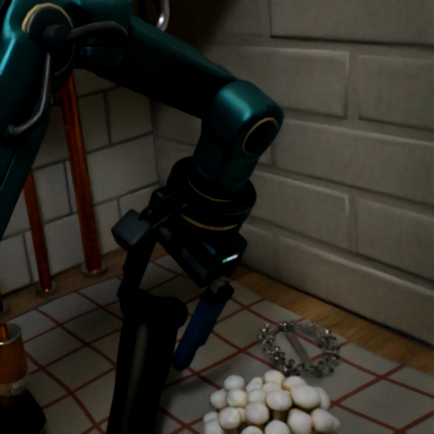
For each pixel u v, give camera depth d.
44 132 0.370
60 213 0.941
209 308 0.566
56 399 0.698
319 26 0.700
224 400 0.559
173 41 0.483
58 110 0.905
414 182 0.660
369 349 0.704
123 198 0.991
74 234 0.960
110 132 0.957
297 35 0.727
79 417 0.667
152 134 0.995
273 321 0.774
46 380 0.731
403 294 0.707
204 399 0.666
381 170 0.688
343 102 0.703
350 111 0.701
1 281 0.915
